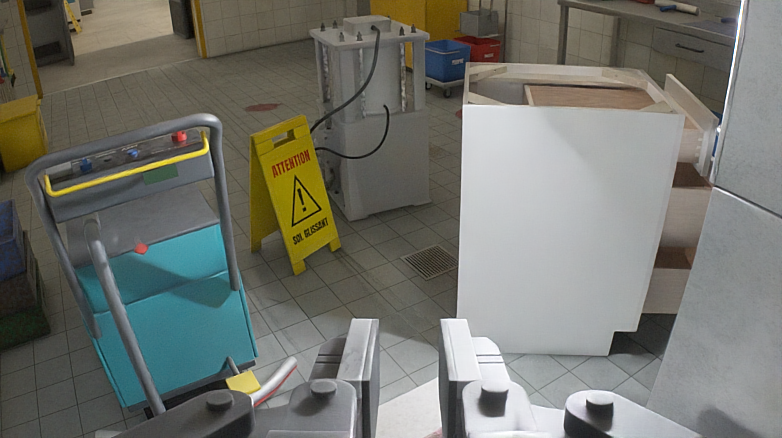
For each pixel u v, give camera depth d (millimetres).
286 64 5435
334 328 2044
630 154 1483
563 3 3038
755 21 862
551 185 1565
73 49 6768
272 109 4228
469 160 1562
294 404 97
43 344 1957
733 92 949
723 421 1151
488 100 1529
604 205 1572
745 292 1034
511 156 1538
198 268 1472
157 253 1389
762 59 874
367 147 2573
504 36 4322
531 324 1823
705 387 1181
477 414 93
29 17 6226
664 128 1431
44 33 6426
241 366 1670
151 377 1414
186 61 5870
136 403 1518
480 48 4242
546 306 1778
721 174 1024
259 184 2305
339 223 2703
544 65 1828
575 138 1485
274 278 2327
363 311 2125
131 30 8172
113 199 1119
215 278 1497
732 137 979
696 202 1568
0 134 3342
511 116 1481
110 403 1712
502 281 1751
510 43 4379
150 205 1536
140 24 8619
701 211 1580
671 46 2541
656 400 1331
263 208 2405
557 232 1637
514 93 1893
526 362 1853
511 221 1640
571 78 1793
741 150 969
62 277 2357
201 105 4431
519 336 1855
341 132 2540
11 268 1826
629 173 1511
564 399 1697
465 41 4537
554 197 1582
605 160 1503
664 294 1746
